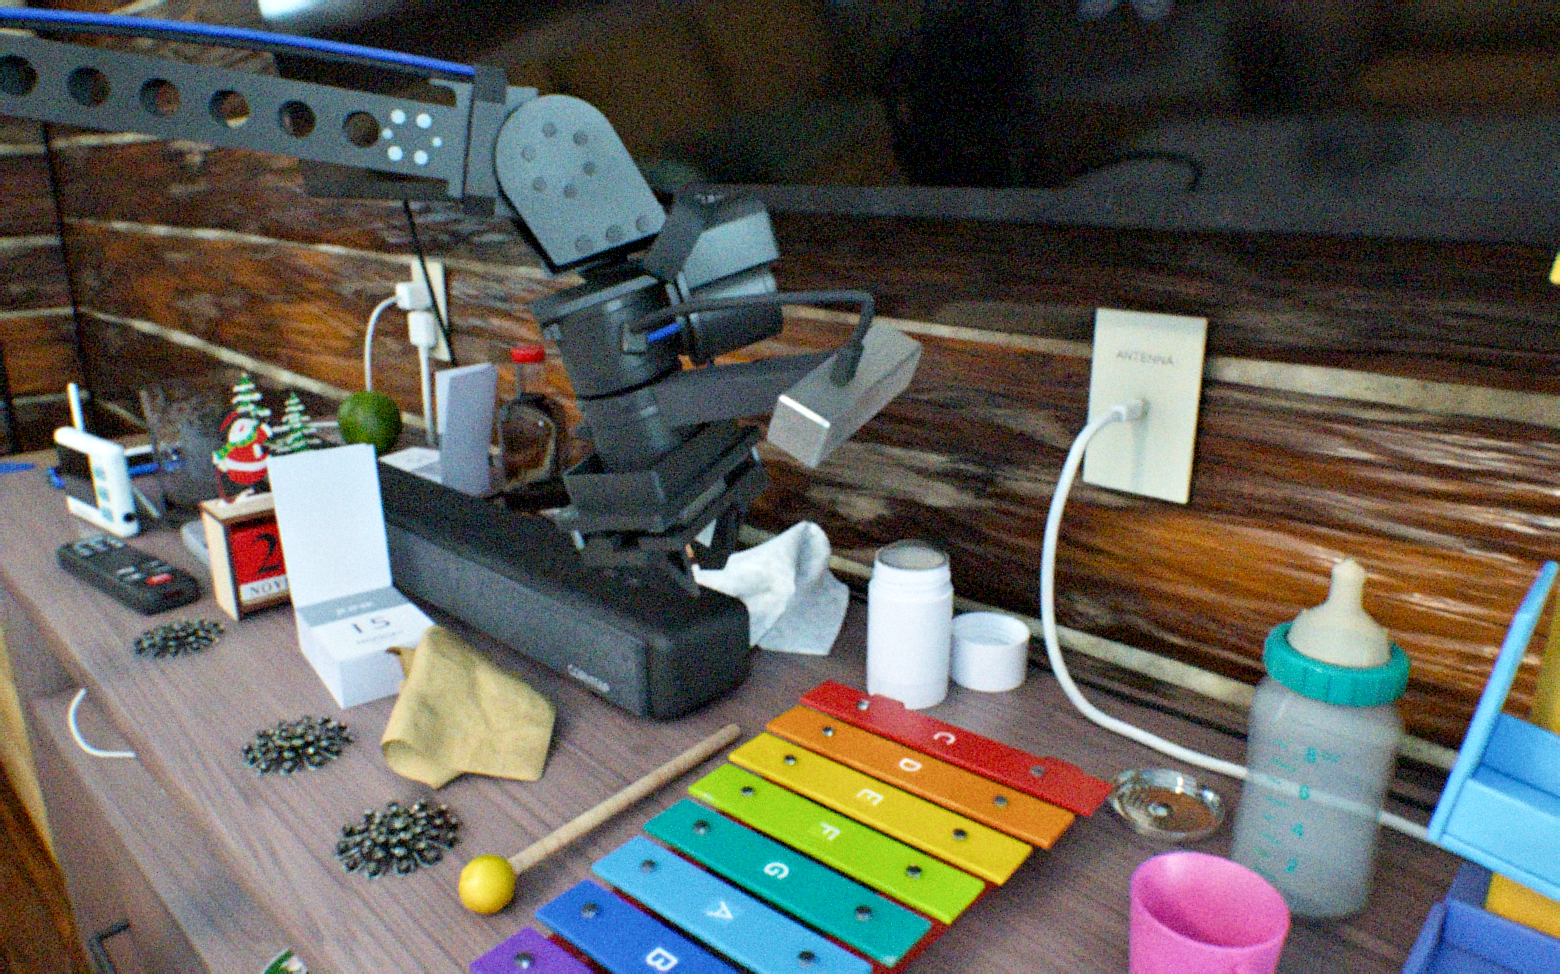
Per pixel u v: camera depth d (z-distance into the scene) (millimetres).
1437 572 557
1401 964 417
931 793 487
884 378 456
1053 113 507
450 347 1107
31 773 1331
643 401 514
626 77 709
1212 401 627
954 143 552
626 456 524
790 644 703
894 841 452
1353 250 556
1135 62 471
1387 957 421
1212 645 656
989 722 609
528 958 380
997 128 531
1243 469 619
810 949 389
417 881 472
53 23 443
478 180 467
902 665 616
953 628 671
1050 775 500
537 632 654
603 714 619
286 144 447
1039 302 692
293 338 1570
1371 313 555
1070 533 712
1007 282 705
